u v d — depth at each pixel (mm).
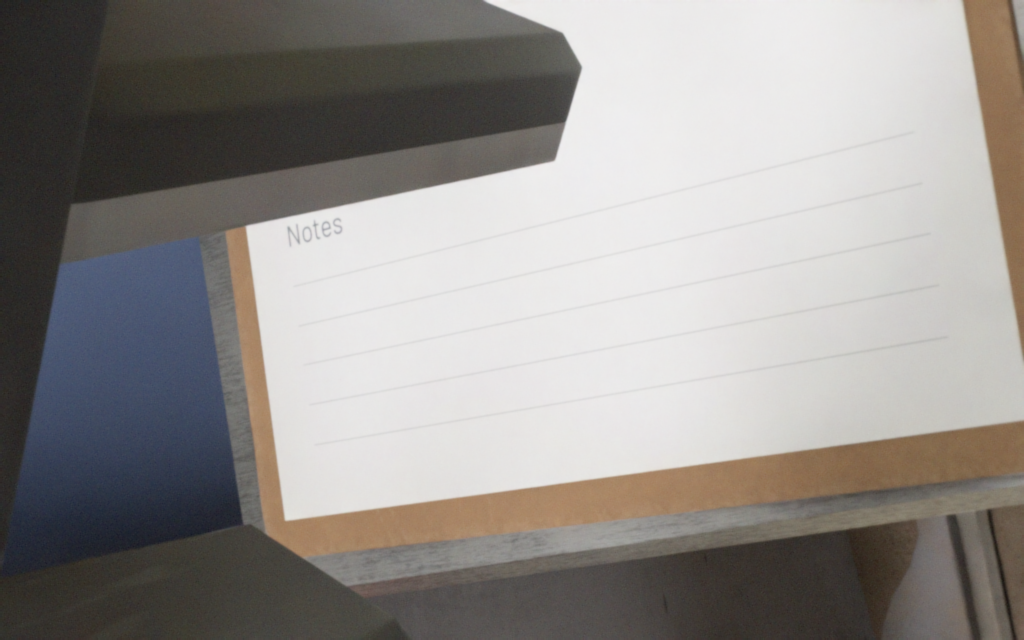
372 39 101
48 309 64
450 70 105
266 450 472
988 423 349
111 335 1096
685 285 391
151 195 83
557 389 413
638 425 399
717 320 386
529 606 949
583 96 406
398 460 443
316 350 460
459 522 432
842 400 368
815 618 1201
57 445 1094
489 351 425
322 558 465
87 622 124
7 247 61
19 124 59
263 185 91
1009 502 354
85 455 1118
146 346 1121
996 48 347
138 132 81
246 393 482
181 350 1147
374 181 101
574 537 416
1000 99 347
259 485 474
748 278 381
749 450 382
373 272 447
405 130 102
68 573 130
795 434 375
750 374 381
